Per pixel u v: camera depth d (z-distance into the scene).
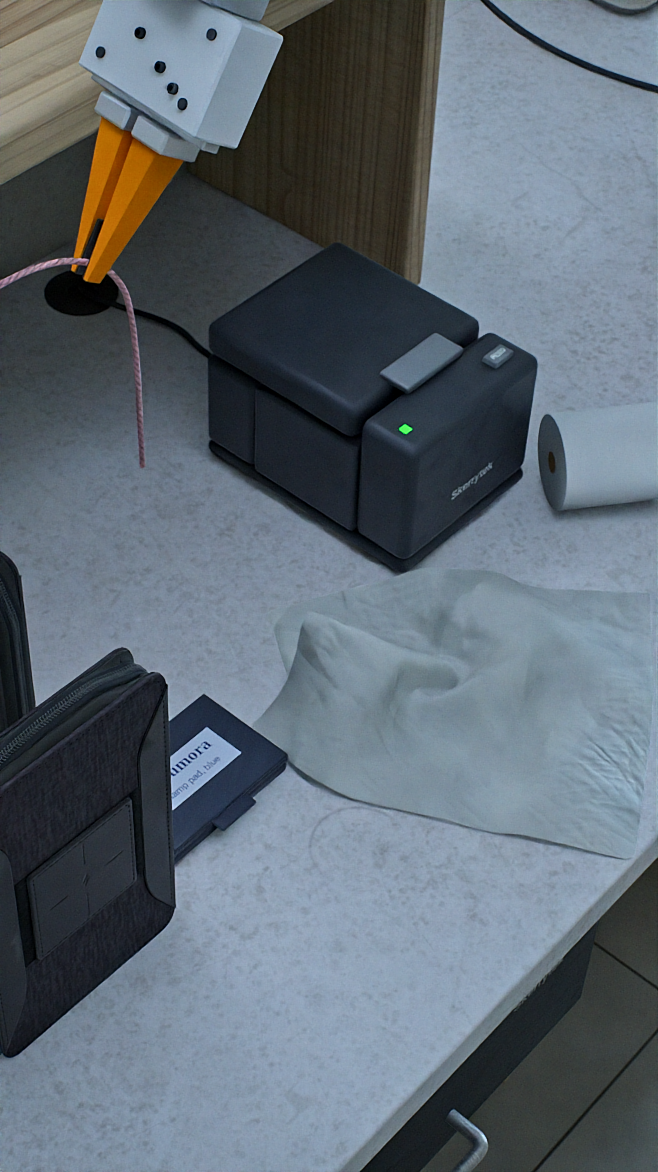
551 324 1.549
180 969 1.123
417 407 1.290
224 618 1.316
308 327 1.337
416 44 1.408
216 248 1.602
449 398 1.297
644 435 1.361
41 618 1.309
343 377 1.302
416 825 1.201
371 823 1.201
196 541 1.366
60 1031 1.093
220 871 1.172
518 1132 1.879
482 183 1.680
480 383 1.309
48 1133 1.049
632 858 1.190
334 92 1.495
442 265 1.597
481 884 1.172
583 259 1.610
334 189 1.556
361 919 1.152
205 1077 1.076
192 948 1.134
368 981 1.122
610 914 2.058
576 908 1.163
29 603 1.319
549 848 1.193
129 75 0.993
